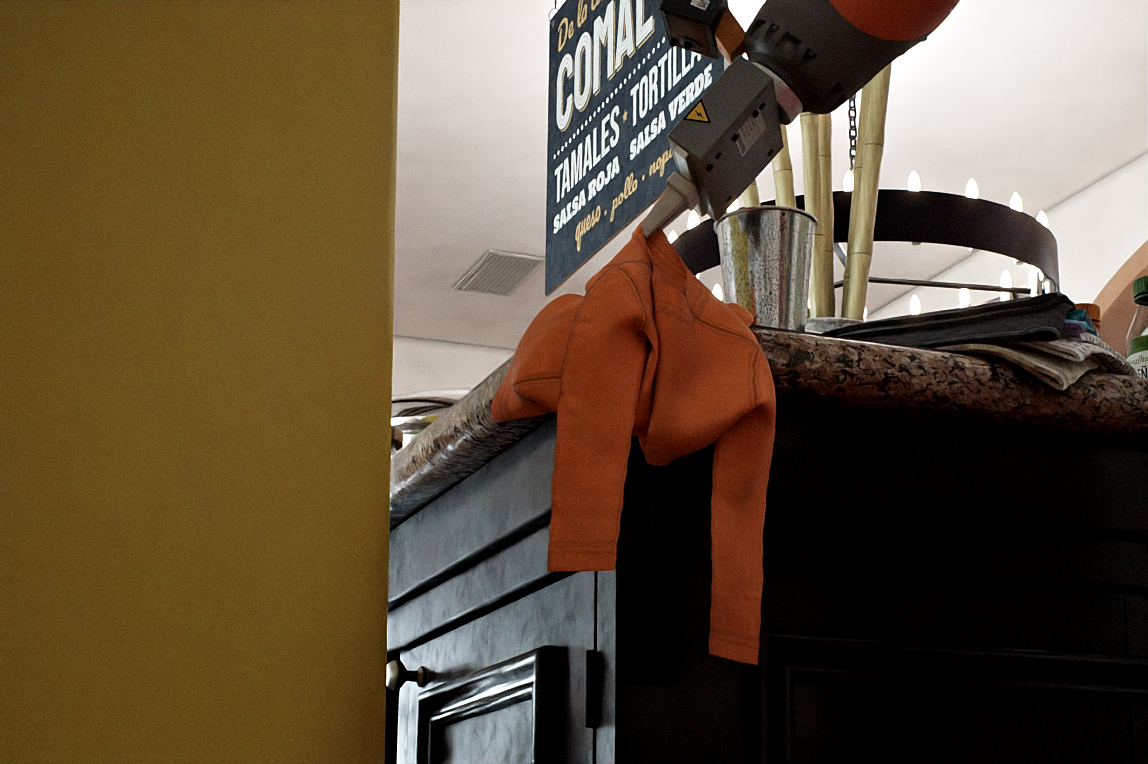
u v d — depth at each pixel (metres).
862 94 3.264
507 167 7.945
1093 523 1.556
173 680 1.086
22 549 1.006
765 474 1.401
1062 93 7.157
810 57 1.445
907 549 1.506
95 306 1.076
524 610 1.622
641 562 1.438
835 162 7.840
